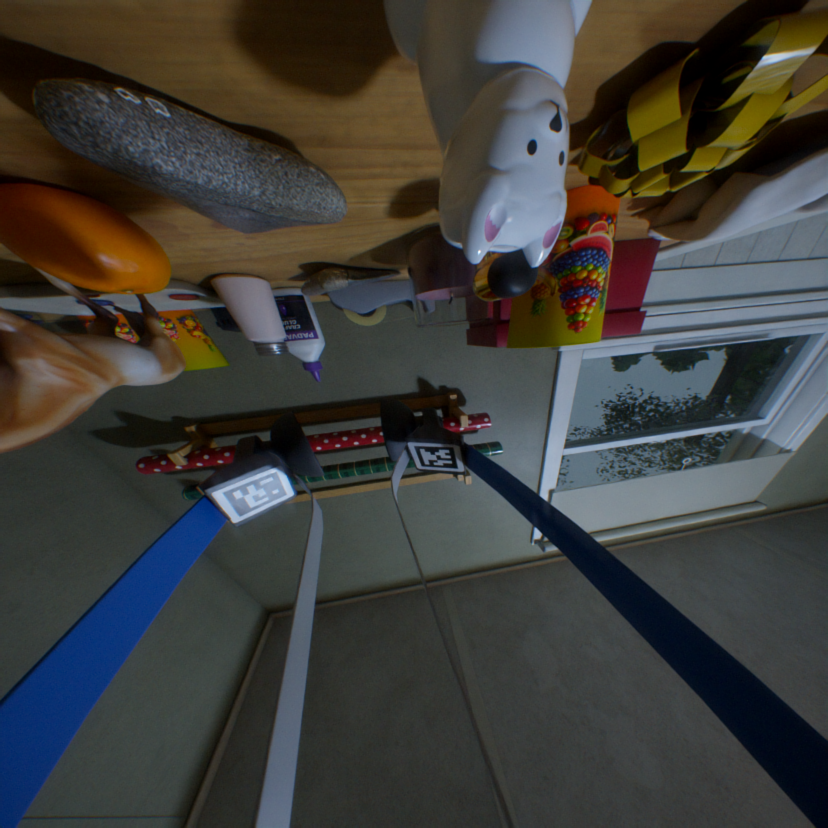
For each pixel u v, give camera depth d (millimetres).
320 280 251
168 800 557
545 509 53
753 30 76
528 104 51
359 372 569
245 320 283
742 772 592
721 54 84
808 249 512
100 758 471
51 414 146
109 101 69
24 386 137
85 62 70
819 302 653
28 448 473
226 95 82
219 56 72
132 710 532
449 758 650
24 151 96
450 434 82
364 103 90
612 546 1176
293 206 104
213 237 179
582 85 91
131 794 501
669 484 951
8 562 420
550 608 973
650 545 1200
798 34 70
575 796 582
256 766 666
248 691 816
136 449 580
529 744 660
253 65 75
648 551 1170
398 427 100
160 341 221
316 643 931
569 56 53
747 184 132
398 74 81
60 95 63
